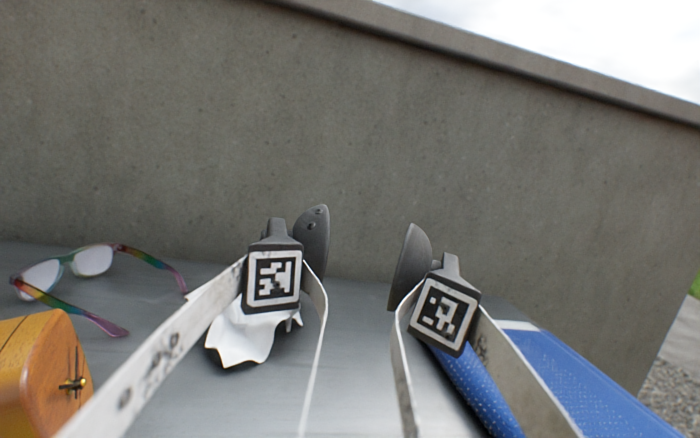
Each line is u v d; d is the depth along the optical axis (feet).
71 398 0.815
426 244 0.453
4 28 1.622
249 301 0.351
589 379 1.483
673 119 2.416
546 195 2.443
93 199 1.900
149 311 1.421
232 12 1.775
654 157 2.525
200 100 1.862
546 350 1.661
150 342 0.196
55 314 0.824
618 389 1.482
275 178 2.054
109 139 1.833
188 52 1.789
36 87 1.709
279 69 1.892
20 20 1.624
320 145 2.049
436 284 0.374
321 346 1.432
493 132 2.233
